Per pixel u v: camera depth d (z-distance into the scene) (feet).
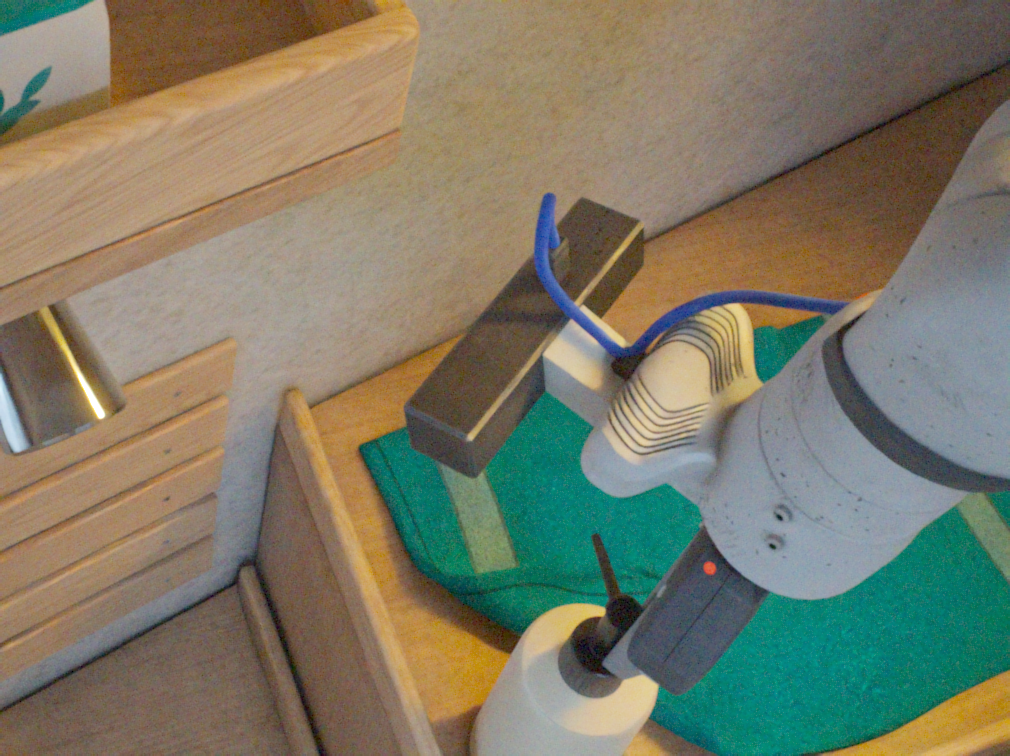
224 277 2.490
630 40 2.752
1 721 3.220
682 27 2.842
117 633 3.340
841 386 1.359
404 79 1.476
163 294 2.413
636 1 2.657
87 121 1.273
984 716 2.976
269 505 3.232
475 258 3.038
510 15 2.433
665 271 3.481
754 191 3.700
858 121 3.845
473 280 3.111
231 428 2.927
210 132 1.344
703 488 1.715
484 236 2.987
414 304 3.021
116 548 2.962
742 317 1.778
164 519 3.021
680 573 1.823
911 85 3.891
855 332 1.303
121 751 3.239
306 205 2.481
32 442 1.837
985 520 3.241
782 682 2.903
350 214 2.593
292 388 2.962
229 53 1.562
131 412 2.585
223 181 1.414
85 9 1.247
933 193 3.839
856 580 1.672
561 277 1.816
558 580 2.866
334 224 2.584
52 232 1.310
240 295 2.567
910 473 1.400
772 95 3.364
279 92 1.363
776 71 3.277
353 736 2.966
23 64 1.243
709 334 1.752
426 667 2.777
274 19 1.606
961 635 3.054
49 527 2.766
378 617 2.670
